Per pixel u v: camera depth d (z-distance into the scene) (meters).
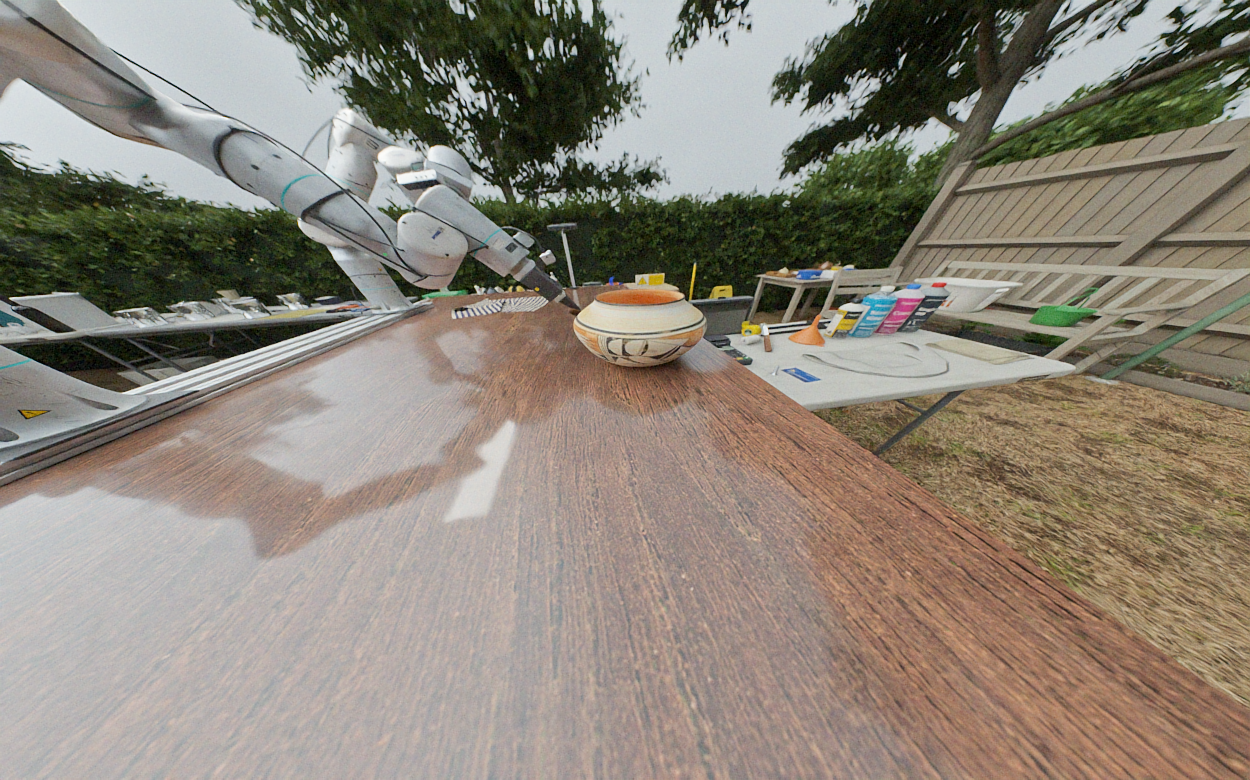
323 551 0.216
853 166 17.852
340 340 0.749
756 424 0.338
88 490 0.290
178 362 2.349
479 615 0.173
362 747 0.128
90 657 0.163
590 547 0.209
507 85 6.232
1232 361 1.540
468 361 0.586
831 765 0.118
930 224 2.692
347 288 2.491
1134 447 1.123
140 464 0.325
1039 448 1.144
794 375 0.679
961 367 0.676
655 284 2.319
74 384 0.366
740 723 0.129
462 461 0.303
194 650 0.164
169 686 0.150
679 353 0.445
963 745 0.121
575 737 0.128
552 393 0.436
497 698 0.140
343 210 0.411
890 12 3.787
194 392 0.449
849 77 5.276
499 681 0.146
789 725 0.128
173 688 0.149
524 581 0.189
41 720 0.141
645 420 0.357
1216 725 0.122
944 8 3.392
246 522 0.244
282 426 0.386
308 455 0.325
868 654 0.148
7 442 0.320
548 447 0.317
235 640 0.167
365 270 0.925
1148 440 1.156
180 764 0.126
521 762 0.122
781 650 0.151
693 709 0.134
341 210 0.410
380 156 0.582
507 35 5.192
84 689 0.151
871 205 2.708
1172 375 1.624
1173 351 1.691
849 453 0.285
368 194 0.816
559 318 0.913
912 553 0.194
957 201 2.518
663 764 0.120
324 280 2.383
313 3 5.724
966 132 3.909
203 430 0.386
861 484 0.249
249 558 0.214
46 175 8.049
